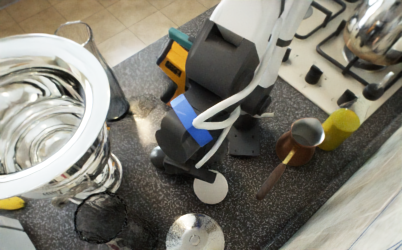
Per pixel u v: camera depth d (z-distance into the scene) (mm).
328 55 622
